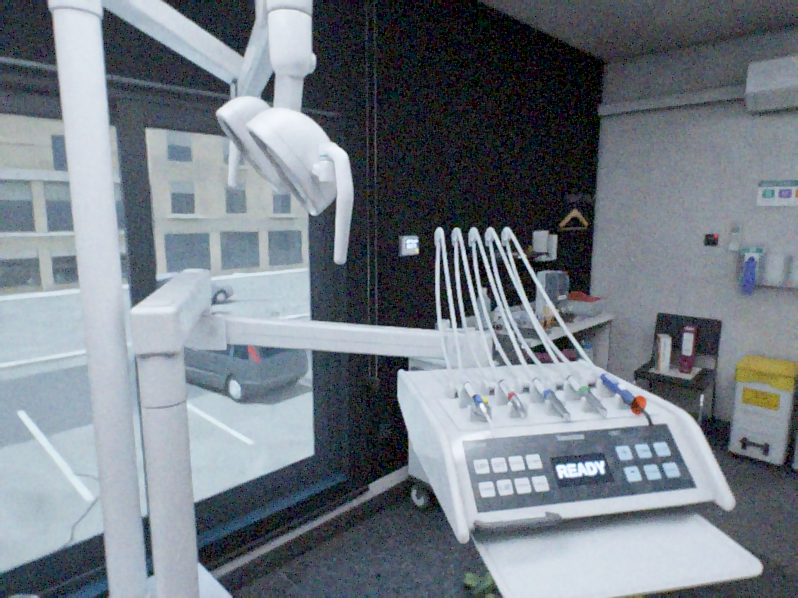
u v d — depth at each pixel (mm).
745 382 3367
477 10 2946
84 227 859
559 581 759
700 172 3737
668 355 3636
